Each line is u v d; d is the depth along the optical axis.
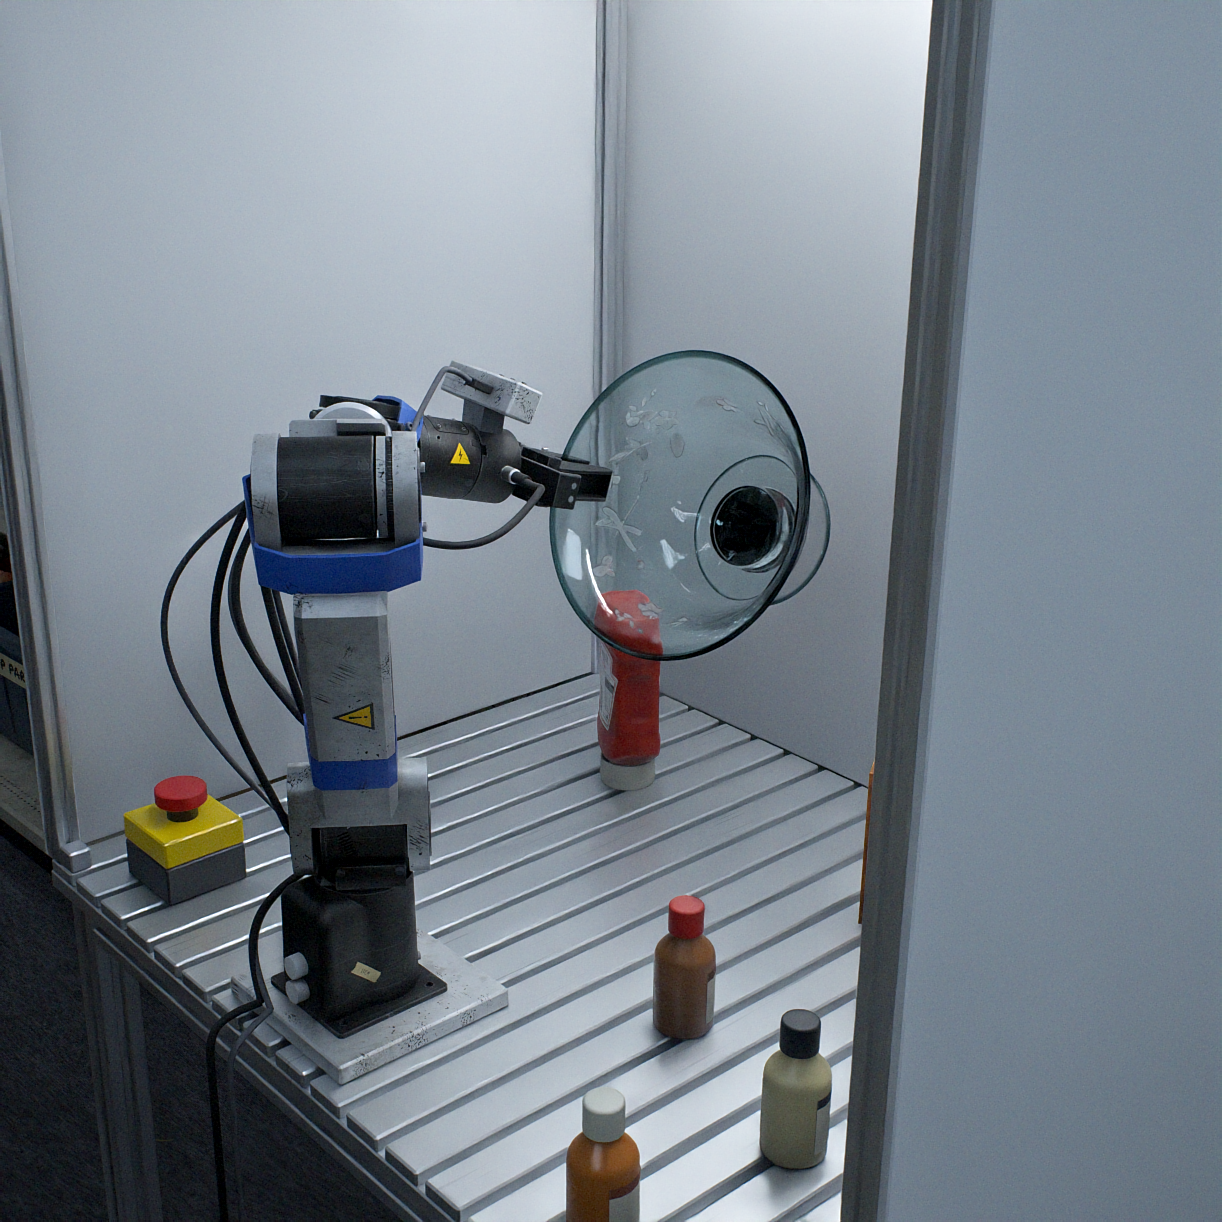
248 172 1.343
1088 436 0.664
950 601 0.633
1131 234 0.644
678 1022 1.168
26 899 2.983
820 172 1.401
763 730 1.610
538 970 1.260
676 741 1.620
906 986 0.690
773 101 1.421
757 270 1.479
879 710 0.665
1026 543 0.656
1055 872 0.744
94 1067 1.462
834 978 1.245
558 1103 1.117
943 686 0.646
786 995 1.225
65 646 1.352
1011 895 0.725
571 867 1.389
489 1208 1.017
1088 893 0.770
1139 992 0.835
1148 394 0.685
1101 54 0.600
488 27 1.453
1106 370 0.659
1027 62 0.574
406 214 1.451
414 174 1.445
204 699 1.453
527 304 1.566
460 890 1.364
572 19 1.509
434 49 1.424
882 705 0.663
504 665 1.673
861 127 1.359
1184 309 0.685
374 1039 1.145
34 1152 2.368
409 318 1.483
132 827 1.344
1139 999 0.837
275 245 1.377
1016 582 0.659
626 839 1.433
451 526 1.580
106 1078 1.446
